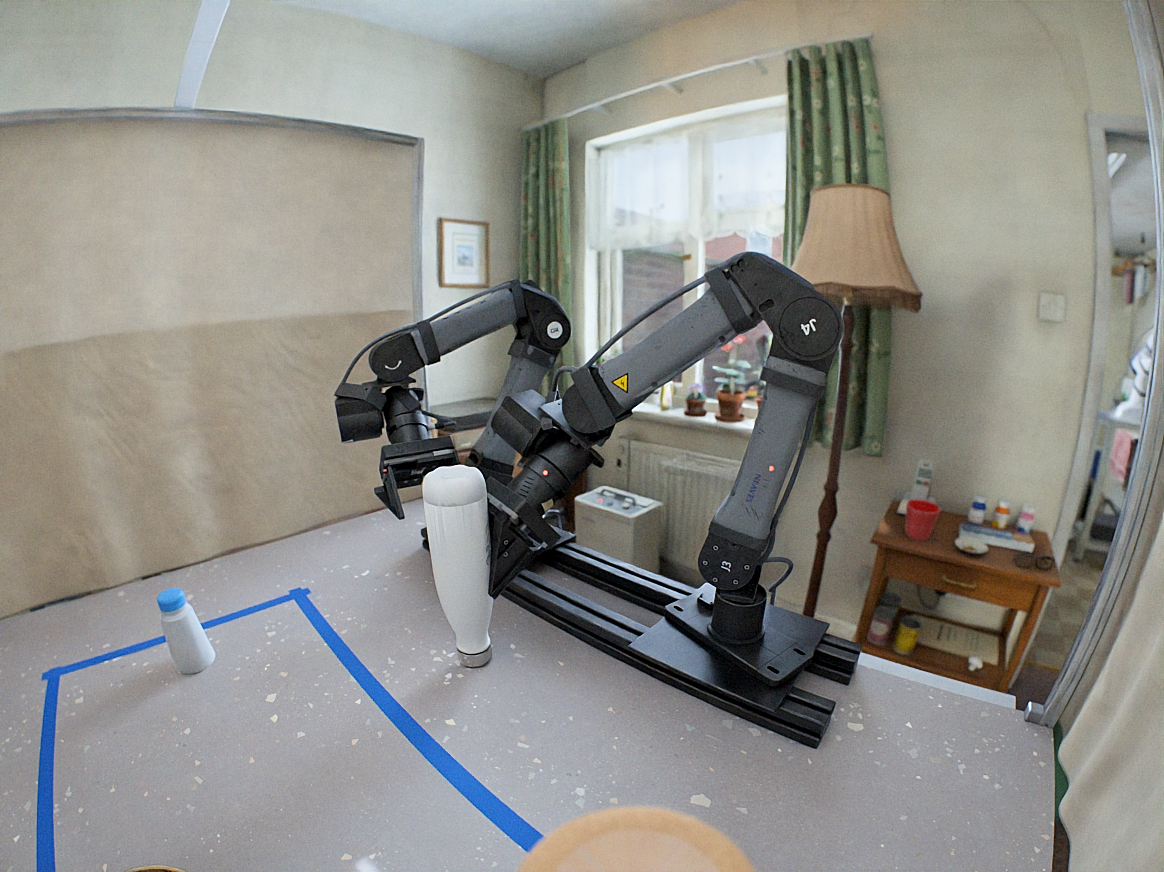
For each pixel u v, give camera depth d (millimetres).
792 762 404
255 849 268
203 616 583
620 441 2322
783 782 381
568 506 2720
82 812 222
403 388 687
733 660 505
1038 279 1146
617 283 2453
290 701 457
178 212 621
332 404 932
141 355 617
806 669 536
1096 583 1864
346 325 923
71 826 202
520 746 437
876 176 1277
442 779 387
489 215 2283
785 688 456
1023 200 1116
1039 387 1208
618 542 1994
